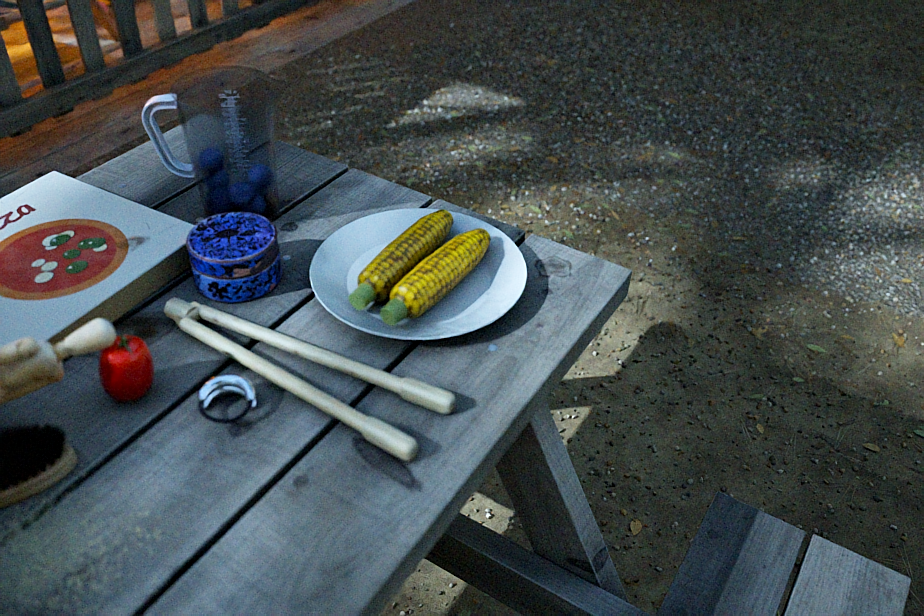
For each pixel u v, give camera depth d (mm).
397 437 759
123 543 690
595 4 3821
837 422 1832
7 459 703
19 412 799
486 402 826
